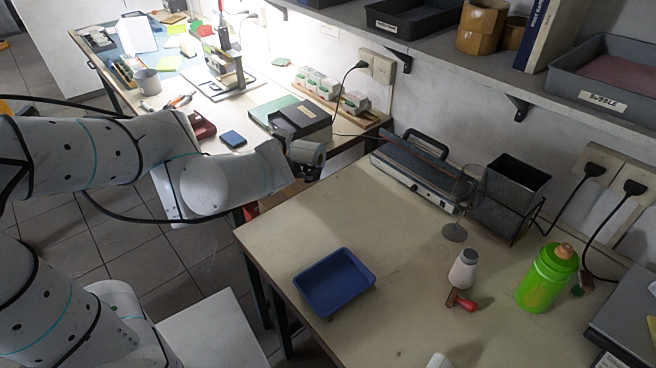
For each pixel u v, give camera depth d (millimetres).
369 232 1024
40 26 2916
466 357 764
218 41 1650
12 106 3353
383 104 1406
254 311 1776
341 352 778
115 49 1967
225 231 2163
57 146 449
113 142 521
